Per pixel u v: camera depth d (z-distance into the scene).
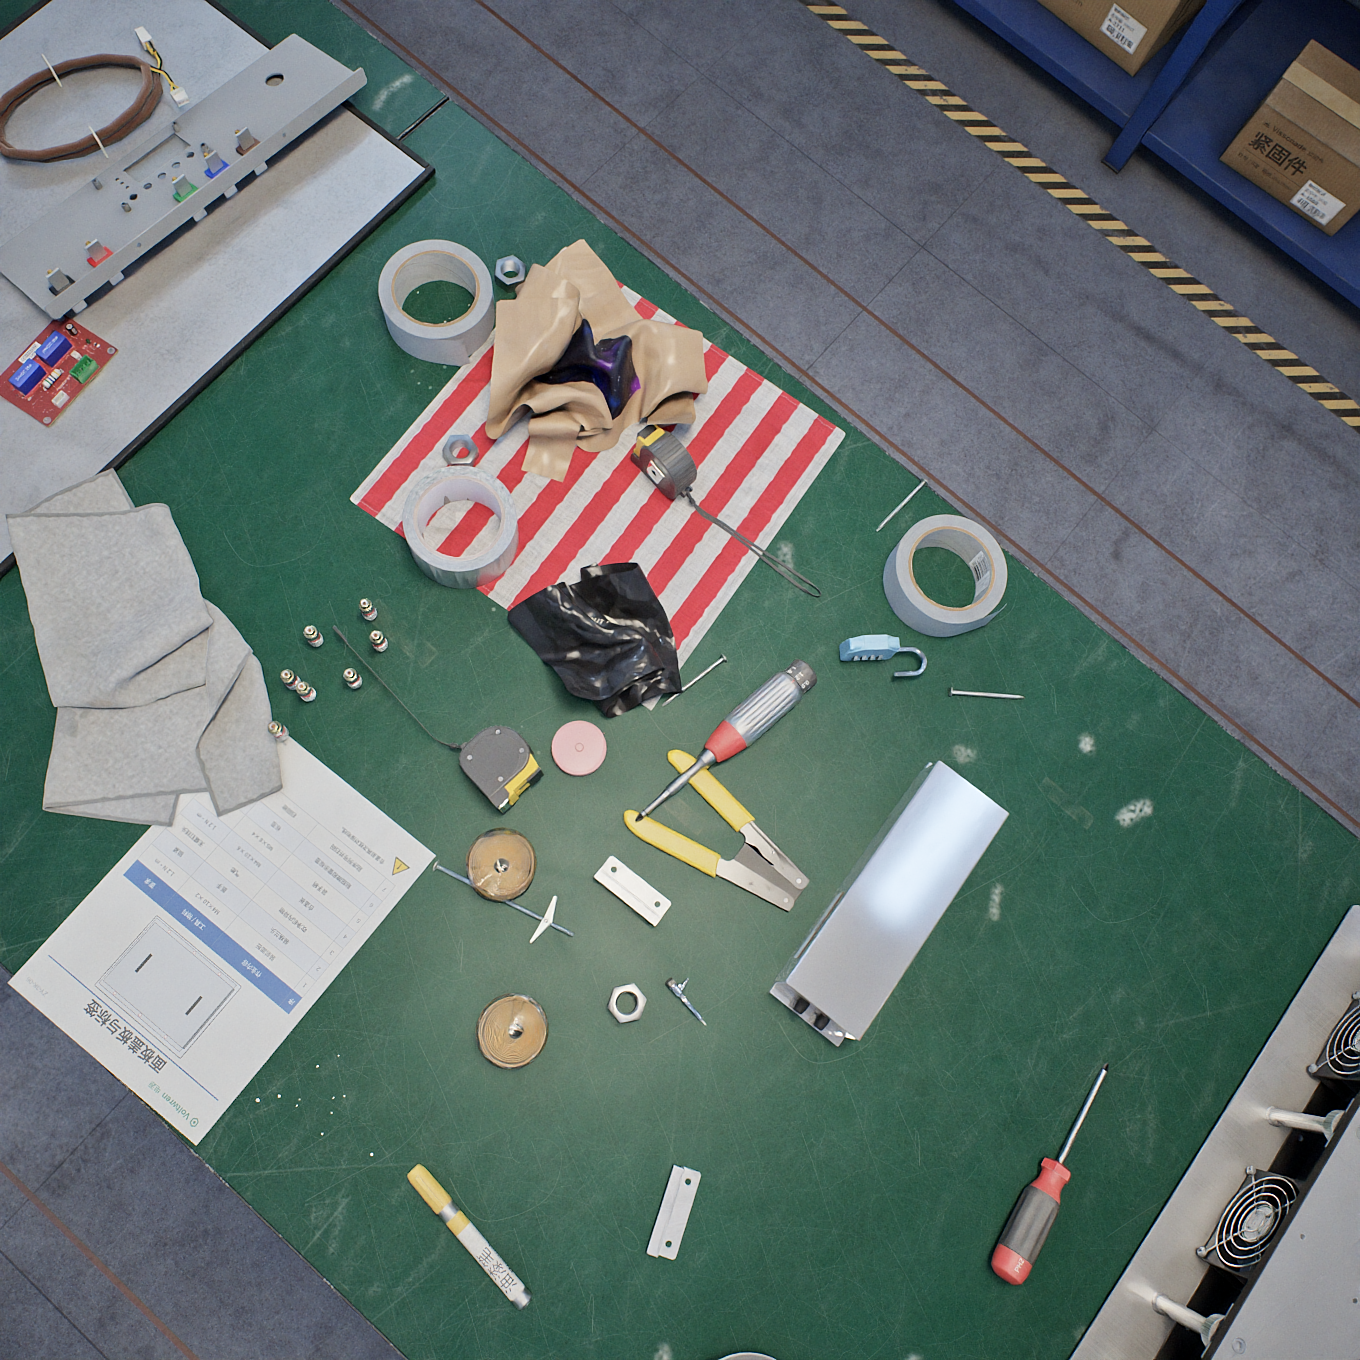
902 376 2.083
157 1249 1.597
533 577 1.070
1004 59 2.302
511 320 1.045
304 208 1.141
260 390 1.095
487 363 1.124
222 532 1.054
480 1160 0.933
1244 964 1.037
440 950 0.974
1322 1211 0.864
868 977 0.943
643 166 2.150
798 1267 0.934
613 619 1.056
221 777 0.991
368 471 1.083
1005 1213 0.961
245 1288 1.595
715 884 1.011
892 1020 0.994
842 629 1.086
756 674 1.066
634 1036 0.970
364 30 1.216
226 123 1.140
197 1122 0.919
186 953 0.952
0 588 1.021
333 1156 0.924
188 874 0.969
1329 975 1.032
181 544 1.037
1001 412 2.083
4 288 1.087
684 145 2.172
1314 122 1.990
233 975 0.951
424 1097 0.942
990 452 2.058
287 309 1.112
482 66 2.176
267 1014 0.945
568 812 1.015
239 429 1.082
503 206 1.175
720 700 1.056
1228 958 1.037
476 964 0.974
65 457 1.048
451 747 1.008
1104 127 2.280
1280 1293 0.846
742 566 1.093
